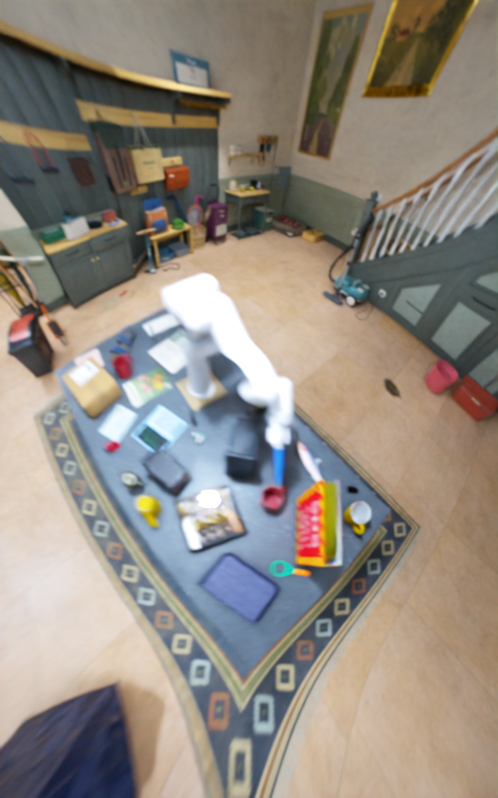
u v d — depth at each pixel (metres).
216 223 3.285
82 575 1.364
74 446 1.837
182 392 1.237
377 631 1.294
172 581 1.422
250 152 2.966
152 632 1.236
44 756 0.928
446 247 1.963
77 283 2.482
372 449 2.008
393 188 2.704
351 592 1.423
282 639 1.263
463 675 1.231
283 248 3.693
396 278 2.581
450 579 1.461
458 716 1.163
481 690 1.216
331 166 3.081
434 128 2.262
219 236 3.525
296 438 1.163
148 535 0.902
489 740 1.148
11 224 1.898
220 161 2.820
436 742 1.117
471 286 1.975
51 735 0.976
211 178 2.929
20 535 1.436
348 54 2.470
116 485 0.992
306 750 1.056
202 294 0.732
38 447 1.797
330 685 1.157
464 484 1.858
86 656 1.156
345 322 2.815
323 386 2.305
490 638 1.321
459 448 2.051
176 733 1.050
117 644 1.190
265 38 2.366
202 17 2.030
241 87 2.424
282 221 4.214
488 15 1.974
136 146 2.154
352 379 2.376
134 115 2.001
